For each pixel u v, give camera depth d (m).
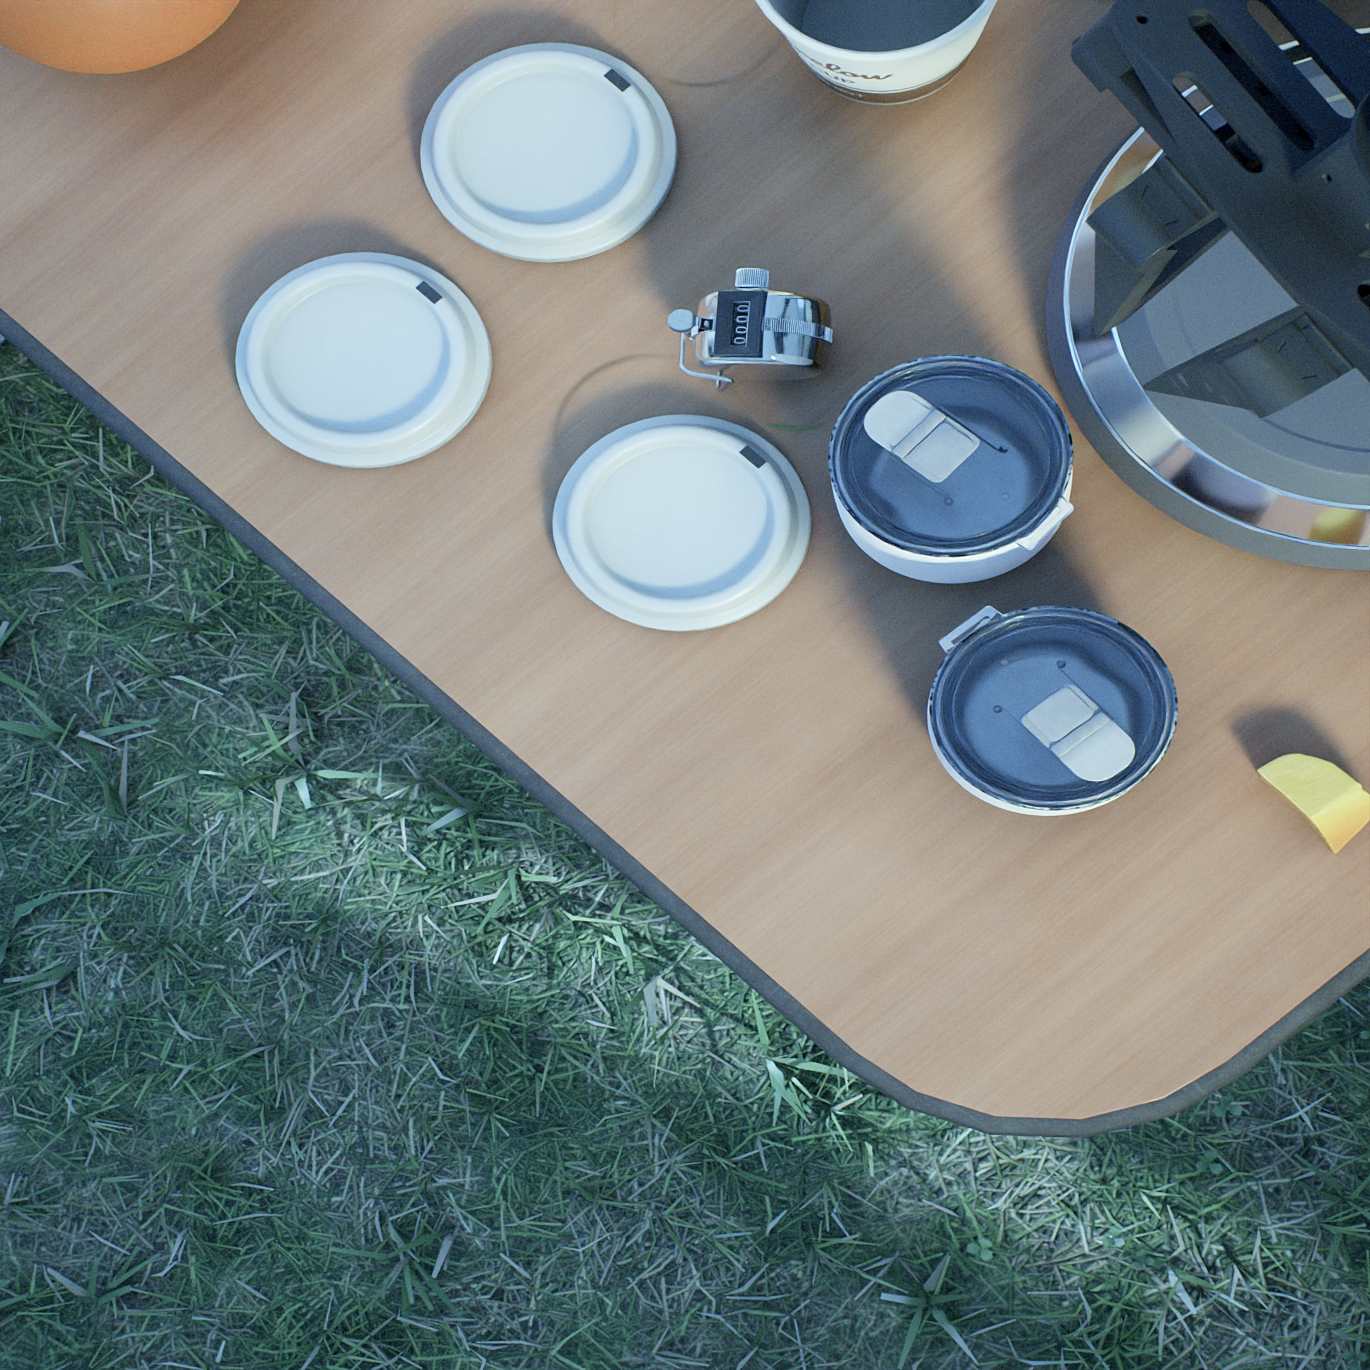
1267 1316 1.619
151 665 1.699
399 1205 1.673
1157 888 0.910
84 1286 1.689
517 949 1.675
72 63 0.909
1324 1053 1.625
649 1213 1.658
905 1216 1.643
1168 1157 1.630
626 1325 1.655
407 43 0.953
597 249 0.937
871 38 0.931
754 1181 1.653
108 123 0.962
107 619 1.713
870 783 0.922
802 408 0.932
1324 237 0.650
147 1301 1.685
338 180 0.952
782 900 0.922
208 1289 1.681
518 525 0.939
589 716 0.933
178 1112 1.690
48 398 1.725
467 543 0.940
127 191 0.960
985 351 0.927
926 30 0.929
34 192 0.963
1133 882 0.911
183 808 1.701
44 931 1.703
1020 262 0.927
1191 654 0.914
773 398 0.933
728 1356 1.648
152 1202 1.688
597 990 1.669
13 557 1.706
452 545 0.941
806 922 0.921
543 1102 1.668
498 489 0.940
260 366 0.935
